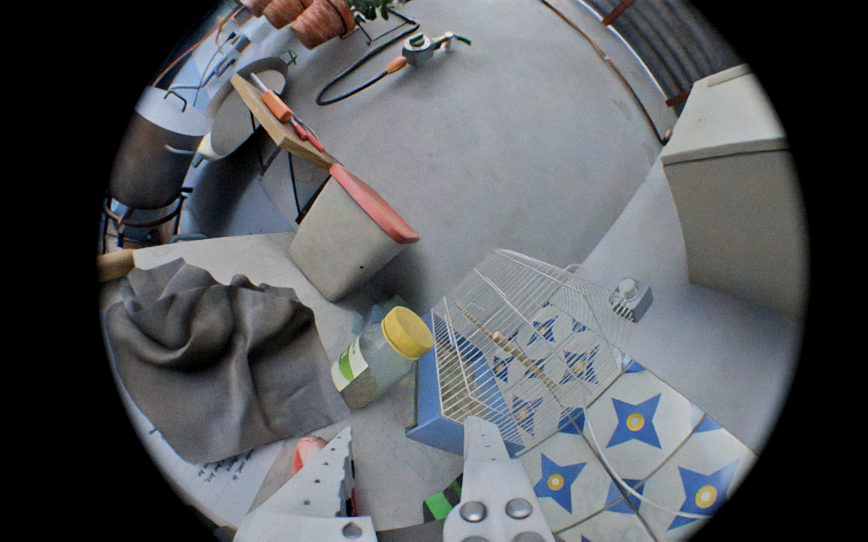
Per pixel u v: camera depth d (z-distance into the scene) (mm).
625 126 460
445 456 196
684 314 195
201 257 104
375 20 295
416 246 476
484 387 413
